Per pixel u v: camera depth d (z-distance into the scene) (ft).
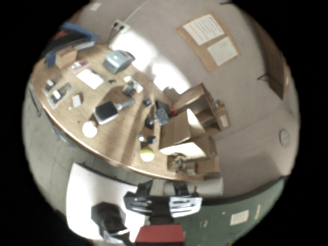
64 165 1.436
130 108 1.563
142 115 1.730
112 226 0.390
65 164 1.492
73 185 0.545
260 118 2.777
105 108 1.053
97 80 1.166
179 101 2.824
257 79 1.533
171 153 1.689
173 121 1.872
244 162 2.753
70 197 0.368
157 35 1.530
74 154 1.988
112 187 1.031
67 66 0.648
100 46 1.400
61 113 0.577
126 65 1.660
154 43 1.730
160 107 2.072
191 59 1.966
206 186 2.858
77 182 0.630
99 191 0.830
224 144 4.318
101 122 0.948
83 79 0.937
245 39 0.735
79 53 0.856
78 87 0.853
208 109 3.072
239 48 1.132
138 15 0.964
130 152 1.218
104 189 0.912
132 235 0.544
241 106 2.707
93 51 1.188
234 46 1.159
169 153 1.701
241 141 3.486
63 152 1.606
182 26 1.208
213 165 2.044
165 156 1.734
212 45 1.437
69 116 0.677
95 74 1.153
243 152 3.085
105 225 0.356
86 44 0.861
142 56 2.060
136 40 1.651
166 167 1.618
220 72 2.022
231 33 0.870
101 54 1.380
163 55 2.001
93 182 0.842
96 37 0.943
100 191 0.843
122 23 1.071
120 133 1.223
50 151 1.067
